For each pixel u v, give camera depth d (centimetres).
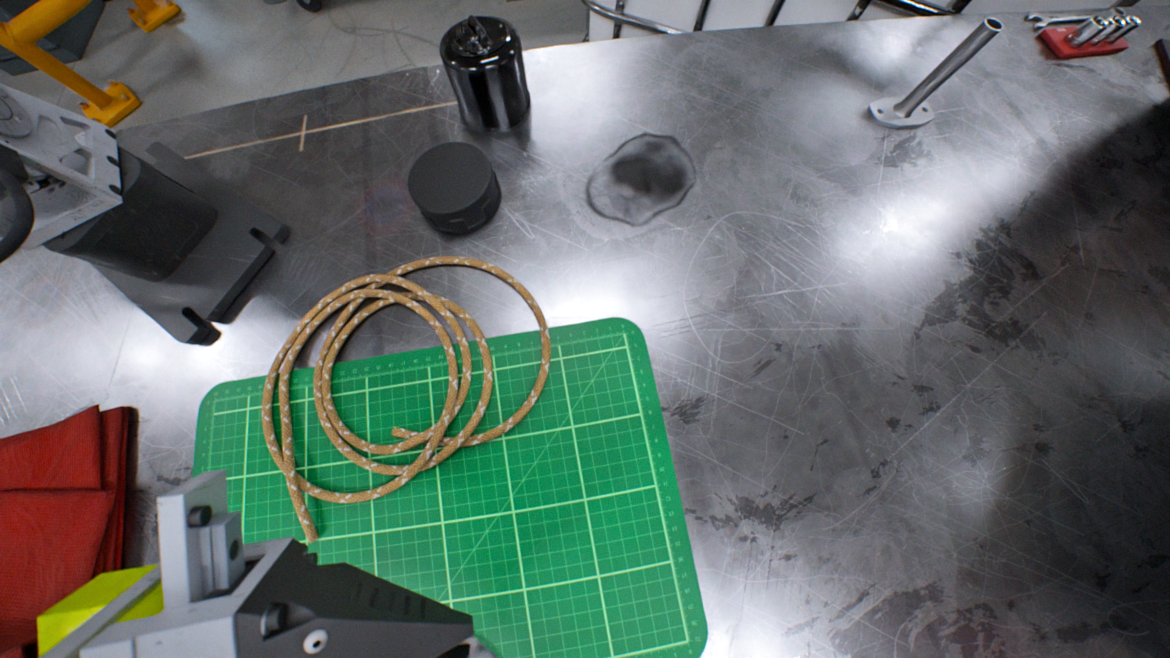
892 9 65.8
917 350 26.7
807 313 27.7
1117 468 23.8
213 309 26.8
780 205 30.5
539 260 29.1
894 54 36.4
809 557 22.6
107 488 23.2
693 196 30.8
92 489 22.7
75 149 20.4
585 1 91.0
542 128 33.0
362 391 25.7
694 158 32.0
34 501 22.3
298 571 10.4
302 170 32.0
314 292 28.4
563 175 31.4
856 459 24.4
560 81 34.8
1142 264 28.9
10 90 18.0
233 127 33.8
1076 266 28.8
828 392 25.9
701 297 28.1
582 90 34.4
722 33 37.0
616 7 88.8
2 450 23.3
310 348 27.0
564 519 23.3
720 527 23.3
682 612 21.5
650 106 33.8
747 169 31.6
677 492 23.7
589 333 27.0
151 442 24.9
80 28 164.5
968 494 23.6
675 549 22.7
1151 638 20.6
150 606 8.7
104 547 21.8
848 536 23.0
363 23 165.8
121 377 26.3
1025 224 30.1
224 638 7.9
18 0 140.6
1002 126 33.5
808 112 33.7
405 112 33.8
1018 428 24.8
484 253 29.3
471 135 32.9
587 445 24.7
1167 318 27.3
